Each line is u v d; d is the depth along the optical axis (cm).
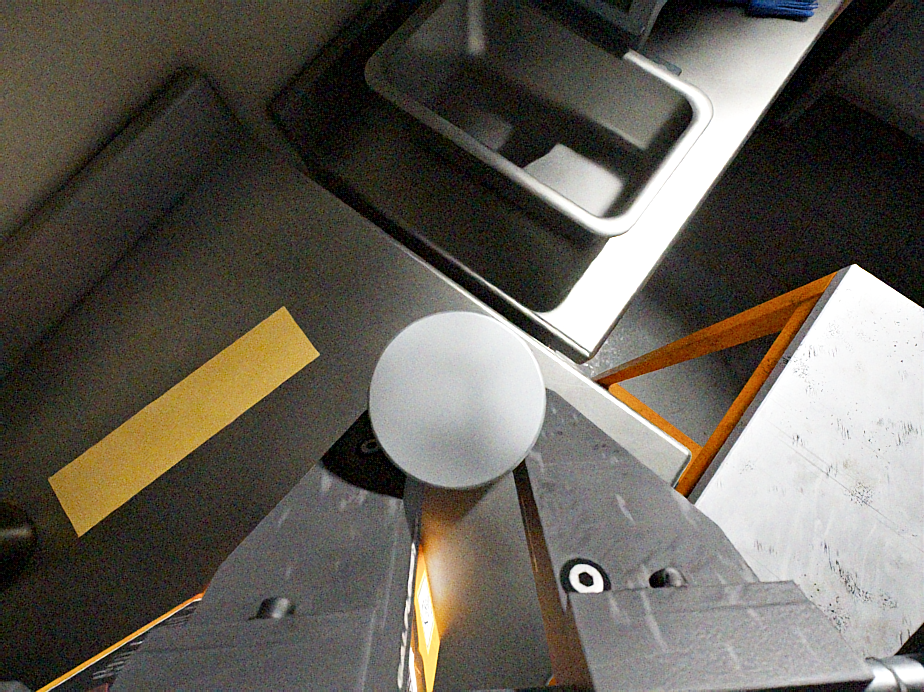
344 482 8.7
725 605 5.2
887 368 30.7
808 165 129.2
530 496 8.5
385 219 36.5
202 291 27.8
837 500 28.8
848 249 123.0
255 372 26.4
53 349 27.2
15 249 23.3
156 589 23.9
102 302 27.8
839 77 110.5
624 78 31.7
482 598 23.5
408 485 9.0
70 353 27.1
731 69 37.9
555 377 26.1
